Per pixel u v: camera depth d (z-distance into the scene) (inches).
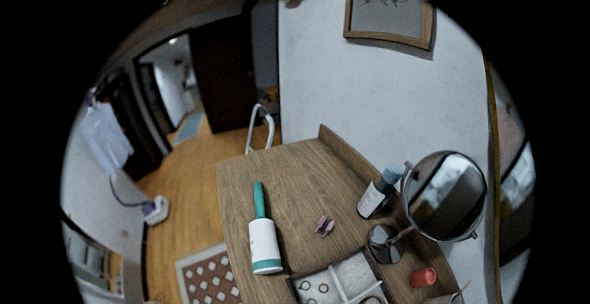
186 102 125.09
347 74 11.80
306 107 23.26
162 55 41.47
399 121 9.60
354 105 13.60
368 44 7.01
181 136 91.41
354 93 12.62
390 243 11.10
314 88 18.50
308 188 16.04
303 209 14.37
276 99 69.55
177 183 57.81
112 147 15.17
